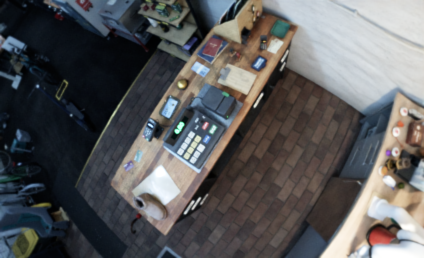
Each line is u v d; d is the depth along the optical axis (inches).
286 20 61.59
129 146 101.99
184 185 53.11
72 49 135.28
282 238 76.24
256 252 77.32
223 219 83.90
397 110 43.83
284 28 55.96
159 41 112.25
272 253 75.80
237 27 50.66
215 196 87.04
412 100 45.86
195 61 60.31
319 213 64.49
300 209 77.32
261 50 56.20
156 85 106.11
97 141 107.89
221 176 88.20
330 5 39.29
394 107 44.42
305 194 78.21
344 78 68.26
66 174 109.78
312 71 80.73
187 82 59.16
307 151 81.85
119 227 93.95
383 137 47.73
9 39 115.77
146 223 91.44
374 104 65.62
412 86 40.95
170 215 52.19
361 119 76.15
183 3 72.37
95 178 103.32
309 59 74.39
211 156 53.13
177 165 54.73
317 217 63.86
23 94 149.12
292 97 88.14
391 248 25.18
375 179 42.38
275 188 81.85
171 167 55.00
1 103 163.57
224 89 56.23
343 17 40.04
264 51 55.93
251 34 58.06
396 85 47.01
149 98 105.11
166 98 59.86
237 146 80.66
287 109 87.60
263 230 78.98
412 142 38.78
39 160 120.67
